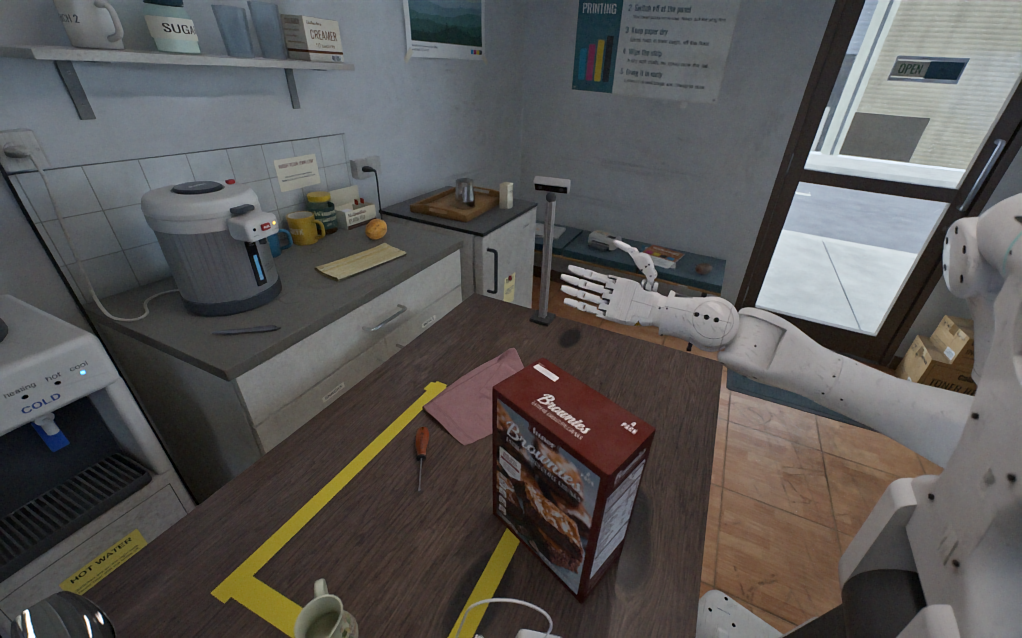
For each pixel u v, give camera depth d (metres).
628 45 2.255
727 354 0.635
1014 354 0.347
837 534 1.507
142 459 0.877
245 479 0.726
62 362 0.700
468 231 1.546
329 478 0.738
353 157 1.565
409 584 0.599
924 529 0.432
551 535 0.586
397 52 1.627
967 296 0.476
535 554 0.641
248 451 0.985
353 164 1.552
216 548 0.625
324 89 1.389
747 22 2.015
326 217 1.399
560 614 0.579
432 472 0.764
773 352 0.621
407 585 0.598
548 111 2.588
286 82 1.270
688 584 0.625
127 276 1.031
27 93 0.827
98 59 0.787
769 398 2.125
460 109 2.078
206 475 1.196
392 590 0.591
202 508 0.677
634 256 0.710
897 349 2.378
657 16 2.145
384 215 1.683
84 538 0.791
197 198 0.867
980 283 0.455
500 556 0.642
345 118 1.490
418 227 1.637
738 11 2.007
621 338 1.188
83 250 0.949
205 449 1.102
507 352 1.053
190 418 1.044
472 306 1.285
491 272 1.667
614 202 2.673
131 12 0.932
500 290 1.785
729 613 0.923
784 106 2.099
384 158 1.707
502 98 2.405
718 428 1.924
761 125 2.173
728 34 2.061
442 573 0.615
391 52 1.601
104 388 0.767
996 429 0.350
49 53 0.731
